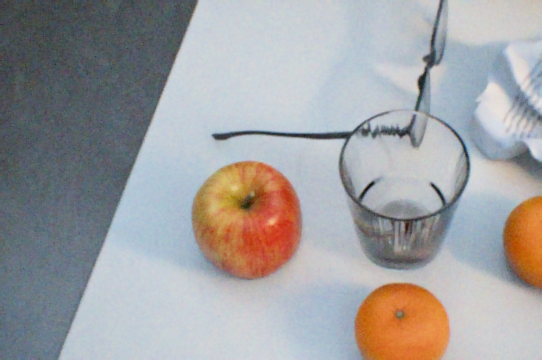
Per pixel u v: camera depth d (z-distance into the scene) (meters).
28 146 2.063
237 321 1.091
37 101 2.100
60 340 1.916
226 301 1.100
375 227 1.040
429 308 1.040
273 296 1.100
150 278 1.111
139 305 1.101
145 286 1.108
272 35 1.217
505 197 1.134
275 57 1.206
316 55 1.206
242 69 1.202
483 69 1.193
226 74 1.200
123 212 1.140
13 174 2.042
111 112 2.086
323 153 1.160
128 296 1.105
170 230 1.131
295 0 1.234
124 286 1.109
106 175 2.036
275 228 1.062
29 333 1.922
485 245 1.115
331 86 1.191
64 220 2.003
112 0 2.183
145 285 1.109
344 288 1.101
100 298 1.105
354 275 1.106
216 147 1.166
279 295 1.100
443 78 1.190
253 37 1.217
